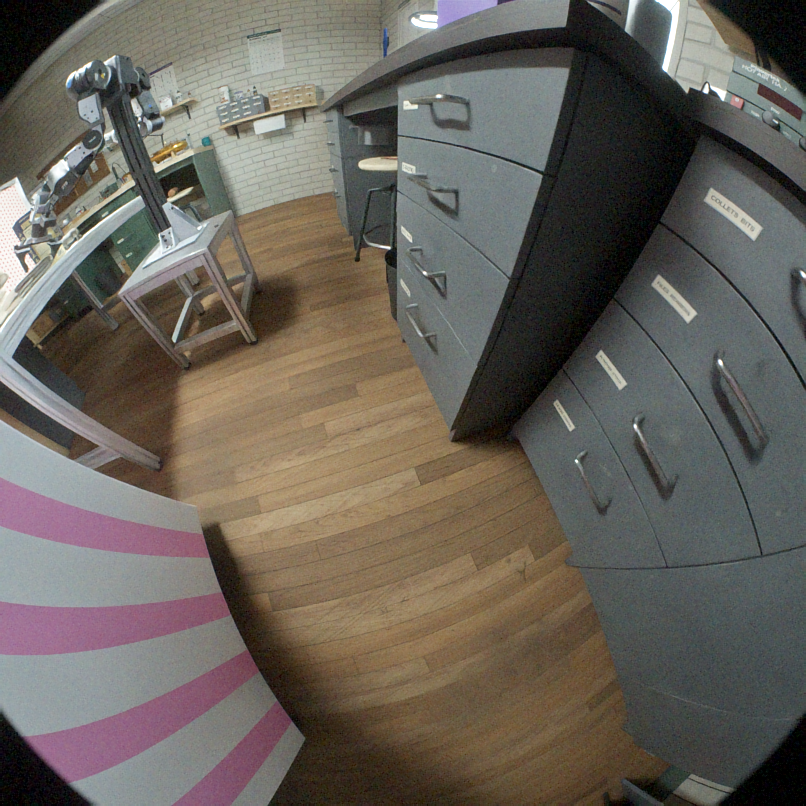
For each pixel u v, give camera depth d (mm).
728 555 142
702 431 197
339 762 264
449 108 207
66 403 310
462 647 481
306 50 753
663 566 258
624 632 327
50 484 148
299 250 1390
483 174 232
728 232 94
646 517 303
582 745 232
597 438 401
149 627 204
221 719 172
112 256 1425
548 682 398
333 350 950
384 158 812
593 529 441
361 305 1085
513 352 439
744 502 132
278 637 472
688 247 151
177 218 533
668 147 111
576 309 383
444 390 636
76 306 1147
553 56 64
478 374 469
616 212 209
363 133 766
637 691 230
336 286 1164
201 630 311
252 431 775
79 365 954
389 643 488
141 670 130
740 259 95
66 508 166
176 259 543
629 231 241
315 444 762
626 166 148
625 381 314
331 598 545
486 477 722
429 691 415
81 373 915
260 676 350
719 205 88
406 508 677
